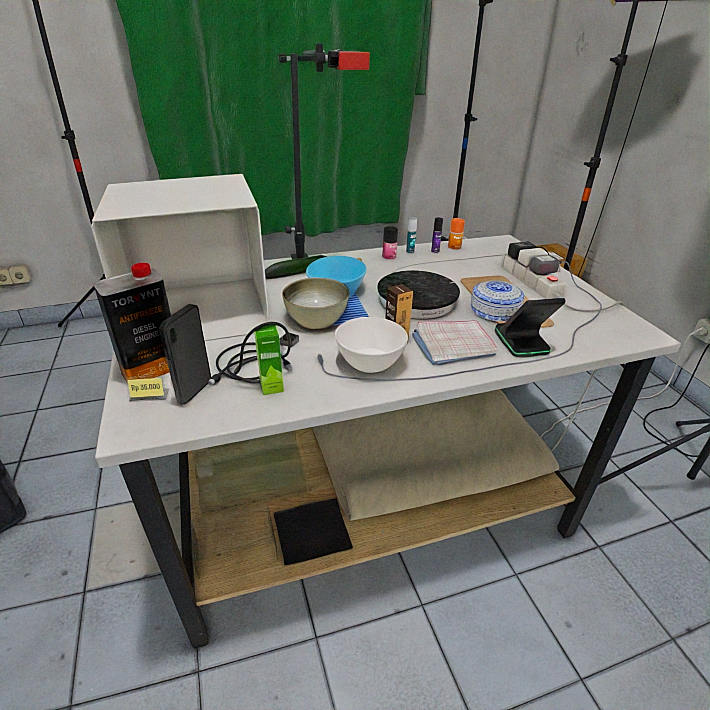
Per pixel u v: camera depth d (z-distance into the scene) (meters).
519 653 1.187
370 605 1.291
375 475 1.356
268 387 0.864
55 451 1.744
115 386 0.887
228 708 1.078
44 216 2.234
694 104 1.811
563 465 1.723
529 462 1.409
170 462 1.712
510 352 0.999
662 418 1.939
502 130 2.690
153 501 0.864
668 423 1.914
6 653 1.156
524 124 2.709
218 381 0.904
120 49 1.972
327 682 1.129
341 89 2.064
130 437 0.776
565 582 1.347
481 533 1.485
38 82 1.945
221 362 0.955
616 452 1.778
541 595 1.316
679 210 1.959
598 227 2.404
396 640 1.214
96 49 1.946
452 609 1.283
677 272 2.018
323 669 1.154
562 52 2.419
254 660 1.168
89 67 1.972
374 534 1.273
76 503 1.552
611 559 1.407
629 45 2.037
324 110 2.048
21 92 1.945
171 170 2.010
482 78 2.495
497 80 2.524
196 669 1.146
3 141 2.019
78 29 1.889
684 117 1.861
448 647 1.200
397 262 1.378
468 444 1.519
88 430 1.840
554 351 1.004
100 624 1.229
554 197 2.675
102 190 2.252
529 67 2.534
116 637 1.203
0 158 2.050
